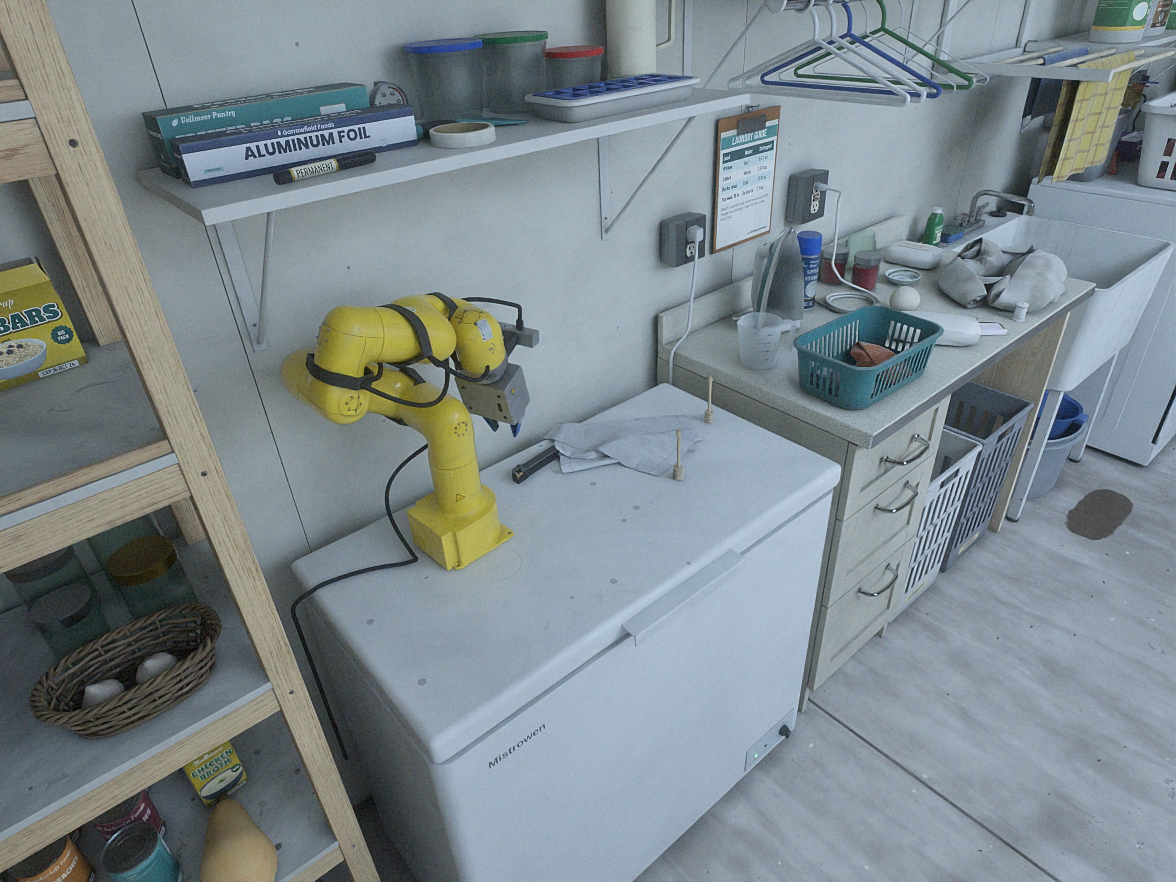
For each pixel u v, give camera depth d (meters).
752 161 1.817
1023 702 1.966
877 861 1.644
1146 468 2.791
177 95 1.016
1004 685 2.014
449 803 1.070
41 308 0.915
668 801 1.560
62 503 0.724
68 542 0.743
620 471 1.483
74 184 0.632
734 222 1.862
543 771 1.190
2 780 0.865
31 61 0.583
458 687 1.057
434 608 1.191
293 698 1.004
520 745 1.119
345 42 1.128
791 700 1.804
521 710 1.093
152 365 0.728
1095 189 2.554
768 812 1.751
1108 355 2.421
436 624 1.161
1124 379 2.710
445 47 1.106
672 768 1.508
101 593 1.127
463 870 1.171
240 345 1.203
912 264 2.182
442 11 1.205
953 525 2.230
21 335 0.910
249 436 1.272
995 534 2.526
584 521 1.356
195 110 0.950
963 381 1.659
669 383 1.855
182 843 1.182
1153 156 2.462
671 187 1.694
